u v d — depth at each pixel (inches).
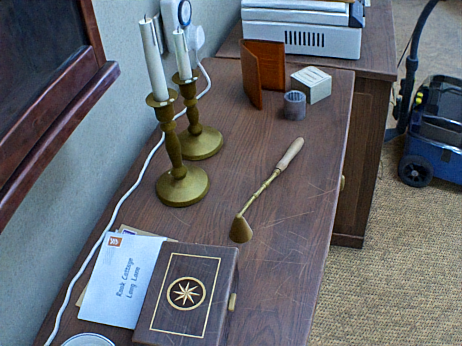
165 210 27.44
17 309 20.52
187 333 18.07
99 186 28.49
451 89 60.70
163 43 33.77
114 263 24.45
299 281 22.84
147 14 31.00
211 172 29.59
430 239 60.07
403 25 112.47
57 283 24.46
